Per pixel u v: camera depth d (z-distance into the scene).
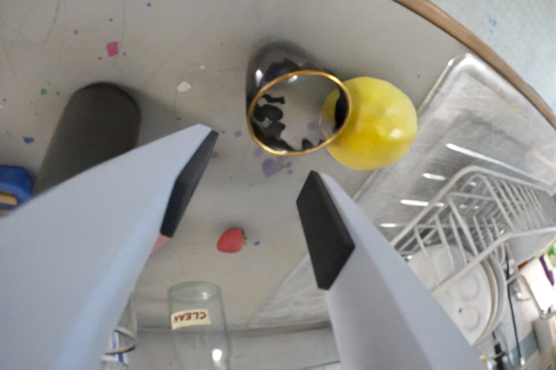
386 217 0.376
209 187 0.265
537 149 0.337
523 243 0.425
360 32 0.182
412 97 0.232
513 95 0.242
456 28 0.184
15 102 0.154
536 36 1.165
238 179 0.265
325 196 0.058
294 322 0.614
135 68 0.170
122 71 0.169
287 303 0.515
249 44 0.177
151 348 0.495
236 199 0.284
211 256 0.351
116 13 0.139
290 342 0.603
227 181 0.264
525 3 0.990
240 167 0.255
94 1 0.128
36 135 0.180
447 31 0.187
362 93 0.175
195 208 0.282
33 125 0.173
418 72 0.214
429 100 0.234
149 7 0.143
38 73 0.147
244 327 0.590
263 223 0.321
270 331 0.606
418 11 0.173
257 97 0.137
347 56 0.195
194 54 0.174
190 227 0.302
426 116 0.246
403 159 0.286
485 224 0.402
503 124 0.277
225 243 0.297
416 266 0.433
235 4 0.155
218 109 0.209
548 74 1.415
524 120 0.279
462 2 1.029
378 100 0.172
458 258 0.365
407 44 0.193
